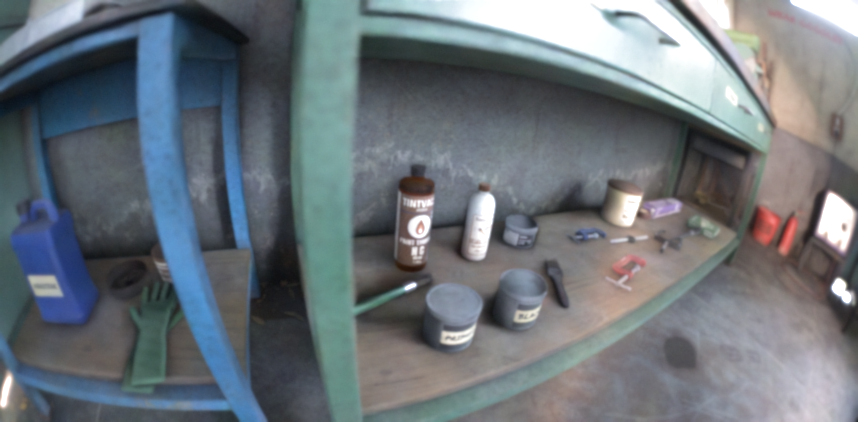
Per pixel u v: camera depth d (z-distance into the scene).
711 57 0.396
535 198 1.256
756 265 1.251
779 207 1.515
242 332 0.531
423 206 0.719
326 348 0.297
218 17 0.316
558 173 1.256
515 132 1.092
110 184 0.616
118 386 0.329
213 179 0.765
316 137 0.218
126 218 0.673
